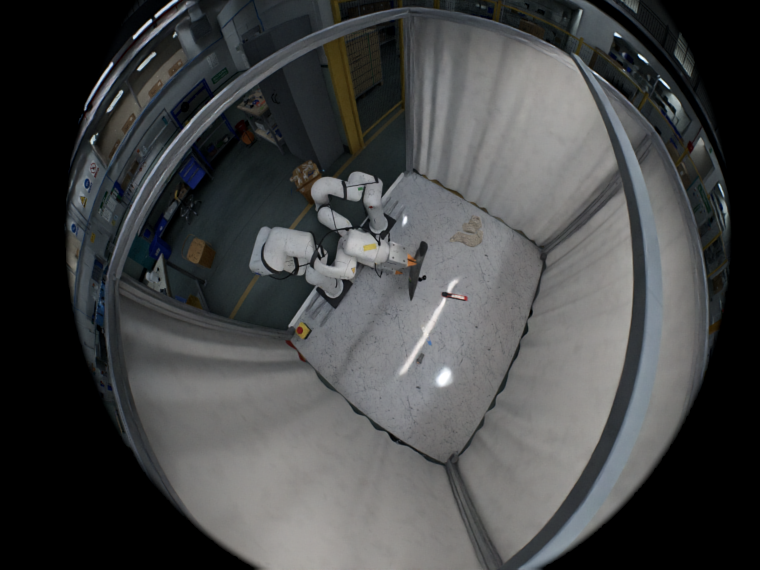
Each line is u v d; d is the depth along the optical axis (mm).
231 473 121
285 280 1926
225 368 398
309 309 1091
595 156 570
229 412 279
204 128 276
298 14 1207
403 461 583
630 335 54
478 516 238
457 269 1173
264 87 1743
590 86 213
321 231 2174
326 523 145
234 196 2554
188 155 2135
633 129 344
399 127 2943
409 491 381
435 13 559
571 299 681
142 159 1329
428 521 241
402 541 142
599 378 299
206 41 1598
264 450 253
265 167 2771
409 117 1100
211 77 2181
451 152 1174
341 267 604
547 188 885
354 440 568
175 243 2232
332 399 771
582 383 360
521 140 821
